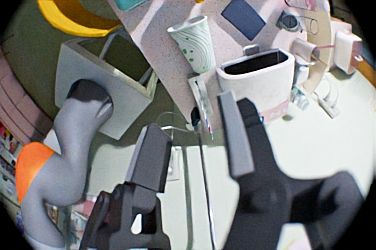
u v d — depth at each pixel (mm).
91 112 347
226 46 249
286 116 362
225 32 223
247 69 277
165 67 285
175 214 320
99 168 642
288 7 139
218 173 363
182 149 490
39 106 1075
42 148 168
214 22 207
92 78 363
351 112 158
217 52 261
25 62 519
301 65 248
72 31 133
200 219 281
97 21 188
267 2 149
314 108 303
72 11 136
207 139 470
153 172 57
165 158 69
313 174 193
